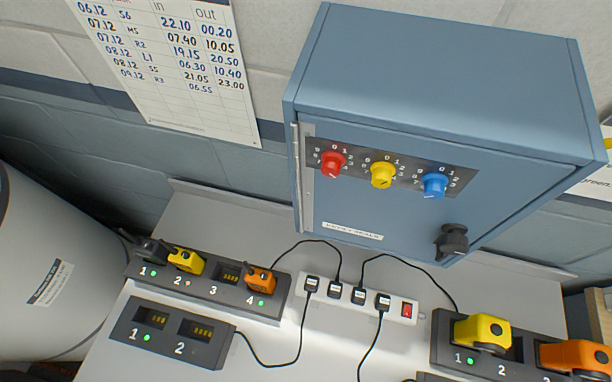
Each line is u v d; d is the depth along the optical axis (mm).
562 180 282
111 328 740
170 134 712
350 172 353
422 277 802
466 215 372
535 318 754
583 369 560
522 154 264
